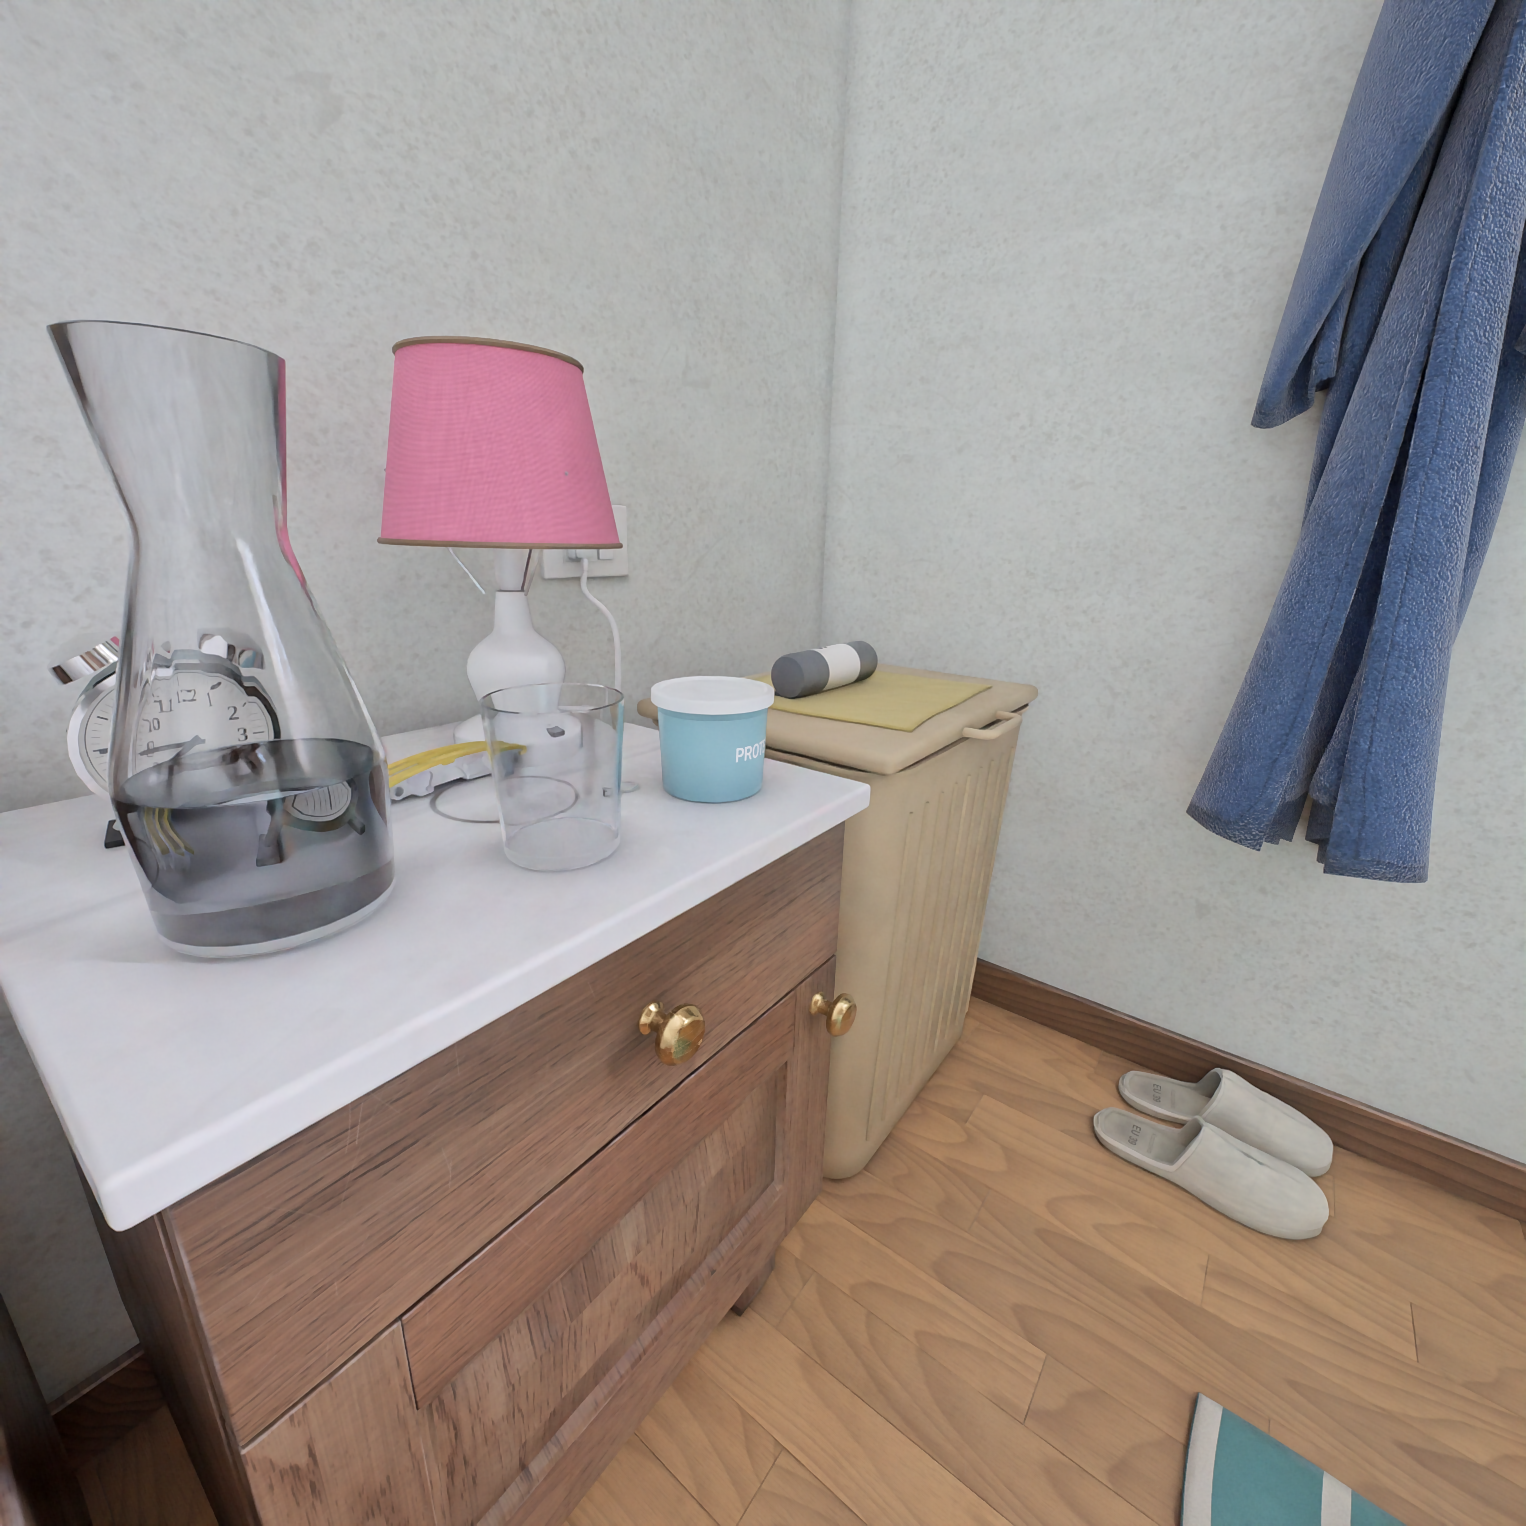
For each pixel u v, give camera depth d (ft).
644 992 1.302
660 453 2.786
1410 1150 2.815
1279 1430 2.008
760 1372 2.111
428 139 1.915
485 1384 1.195
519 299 2.206
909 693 2.857
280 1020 0.882
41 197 1.393
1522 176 1.813
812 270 3.299
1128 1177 2.796
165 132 1.512
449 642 2.247
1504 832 2.469
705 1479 1.869
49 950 1.010
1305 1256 2.504
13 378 1.411
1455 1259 2.509
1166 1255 2.494
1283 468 2.608
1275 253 2.490
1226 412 2.672
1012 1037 3.567
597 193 2.346
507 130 2.075
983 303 3.094
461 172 1.998
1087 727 3.229
